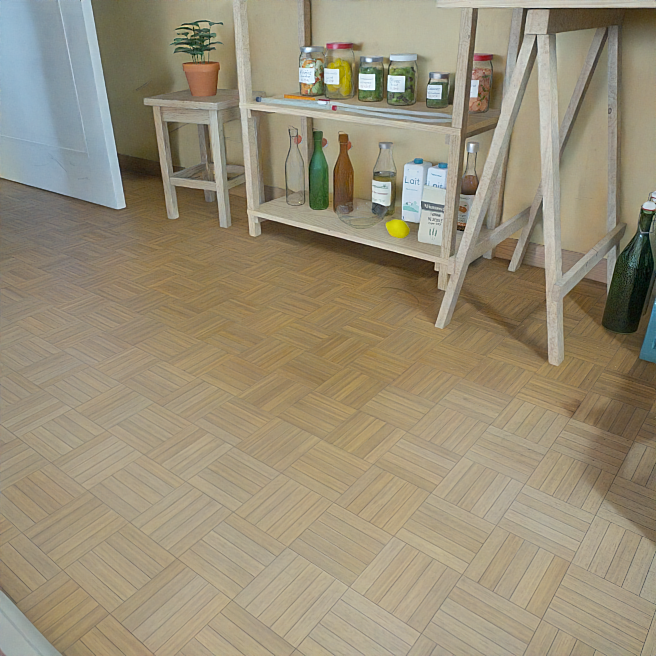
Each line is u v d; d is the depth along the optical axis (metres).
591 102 1.657
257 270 1.917
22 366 1.426
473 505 1.021
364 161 2.191
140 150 2.984
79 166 2.504
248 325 1.594
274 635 0.816
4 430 1.213
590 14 1.302
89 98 2.290
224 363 1.428
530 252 1.918
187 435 1.193
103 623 0.834
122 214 2.436
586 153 1.714
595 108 1.656
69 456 1.142
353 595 0.869
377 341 1.512
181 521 0.996
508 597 0.864
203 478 1.085
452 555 0.930
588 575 0.895
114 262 1.989
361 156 2.190
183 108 2.140
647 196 1.659
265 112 2.029
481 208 1.376
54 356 1.465
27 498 1.046
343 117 1.753
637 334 1.529
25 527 0.988
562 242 1.854
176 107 2.152
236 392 1.322
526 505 1.019
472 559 0.923
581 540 0.953
